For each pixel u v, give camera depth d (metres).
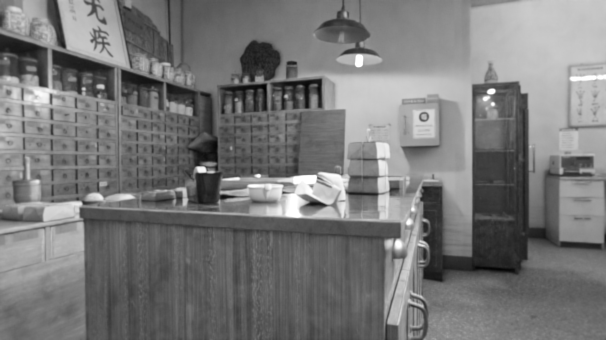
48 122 2.612
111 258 0.840
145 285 0.807
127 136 3.304
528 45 5.097
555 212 4.647
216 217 0.730
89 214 0.848
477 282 3.269
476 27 5.318
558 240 4.541
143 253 0.807
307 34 4.153
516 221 3.476
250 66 4.222
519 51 5.135
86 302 0.869
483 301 2.825
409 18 3.773
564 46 4.952
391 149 3.855
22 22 2.467
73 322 1.360
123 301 0.829
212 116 4.593
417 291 1.553
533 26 5.073
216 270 0.743
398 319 0.658
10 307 1.155
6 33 2.346
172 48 4.529
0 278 1.129
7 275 1.148
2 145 2.318
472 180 3.602
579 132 4.908
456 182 3.643
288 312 0.691
